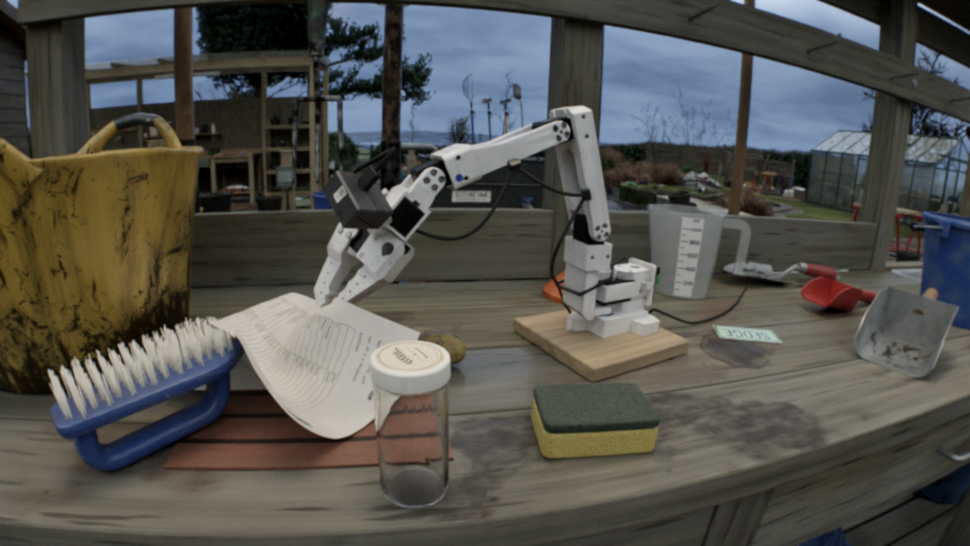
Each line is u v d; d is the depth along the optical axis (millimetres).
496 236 796
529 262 822
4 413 323
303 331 438
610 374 485
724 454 356
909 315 575
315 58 582
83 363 374
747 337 591
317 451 342
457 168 429
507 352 541
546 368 506
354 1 629
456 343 489
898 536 881
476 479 329
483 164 440
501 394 450
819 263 985
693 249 720
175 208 440
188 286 508
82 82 615
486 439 378
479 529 291
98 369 387
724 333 604
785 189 16953
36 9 502
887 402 420
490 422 402
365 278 431
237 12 9275
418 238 768
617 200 13652
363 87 20931
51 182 309
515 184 3686
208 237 691
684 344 540
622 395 390
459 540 290
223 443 337
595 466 346
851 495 455
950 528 761
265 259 722
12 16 2649
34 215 307
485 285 786
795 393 449
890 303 599
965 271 614
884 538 884
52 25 532
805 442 364
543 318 601
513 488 321
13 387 348
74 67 587
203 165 7420
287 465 322
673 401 440
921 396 427
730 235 902
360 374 421
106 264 369
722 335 597
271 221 708
